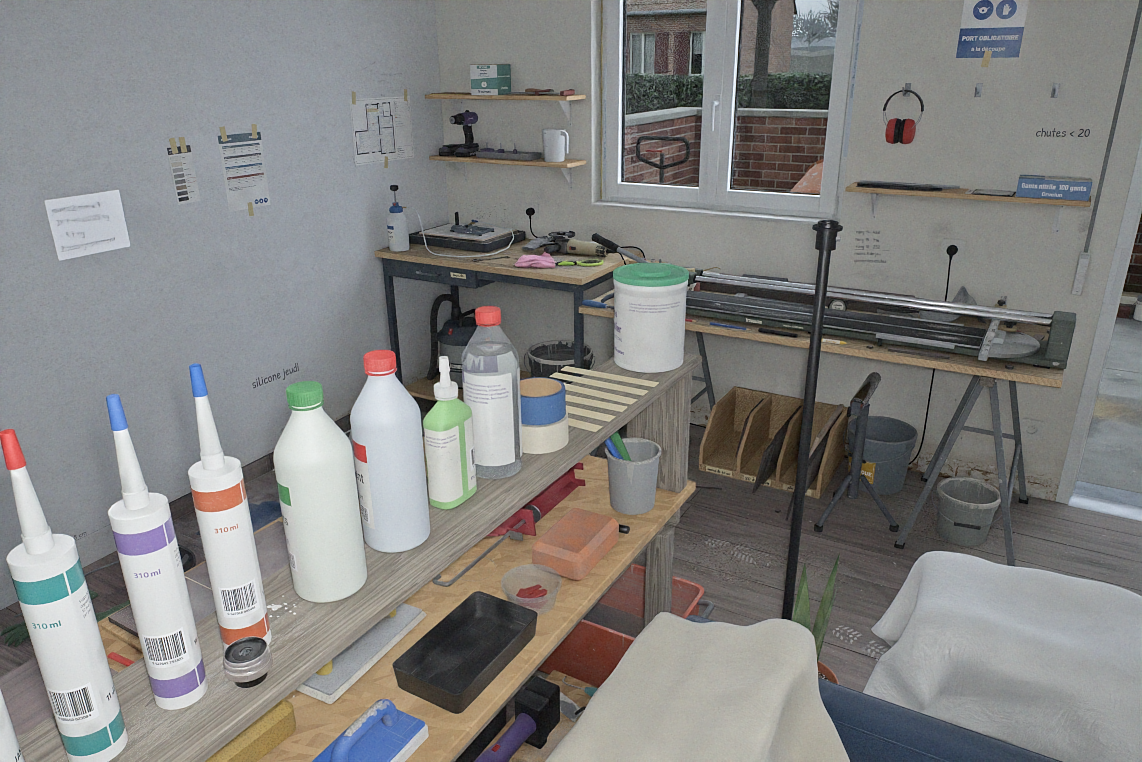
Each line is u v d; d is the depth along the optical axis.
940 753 1.451
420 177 4.298
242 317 3.494
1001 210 3.173
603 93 3.948
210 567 0.841
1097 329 3.136
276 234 3.569
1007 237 3.192
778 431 3.538
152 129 3.006
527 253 3.979
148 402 3.188
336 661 1.292
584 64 3.854
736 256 3.779
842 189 3.532
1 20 2.531
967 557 1.840
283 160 3.531
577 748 1.247
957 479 3.222
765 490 3.538
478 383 1.180
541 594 1.436
